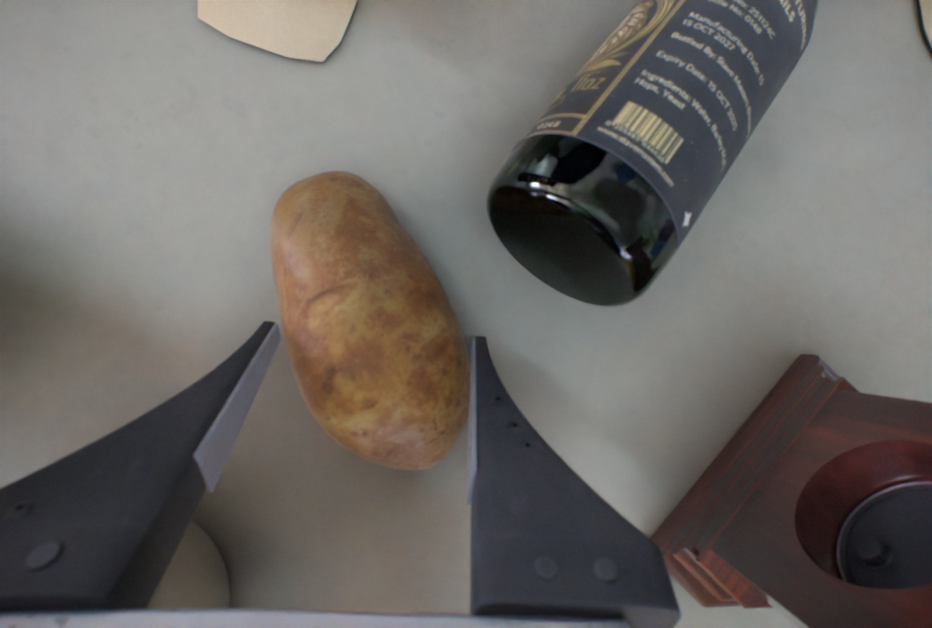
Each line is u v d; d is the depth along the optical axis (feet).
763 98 0.491
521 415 0.416
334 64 0.650
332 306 0.435
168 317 0.592
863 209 0.700
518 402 0.621
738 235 0.677
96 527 0.298
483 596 0.291
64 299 0.584
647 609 0.293
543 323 0.636
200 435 0.366
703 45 0.454
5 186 0.593
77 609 0.280
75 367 0.576
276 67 0.642
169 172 0.613
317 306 0.437
